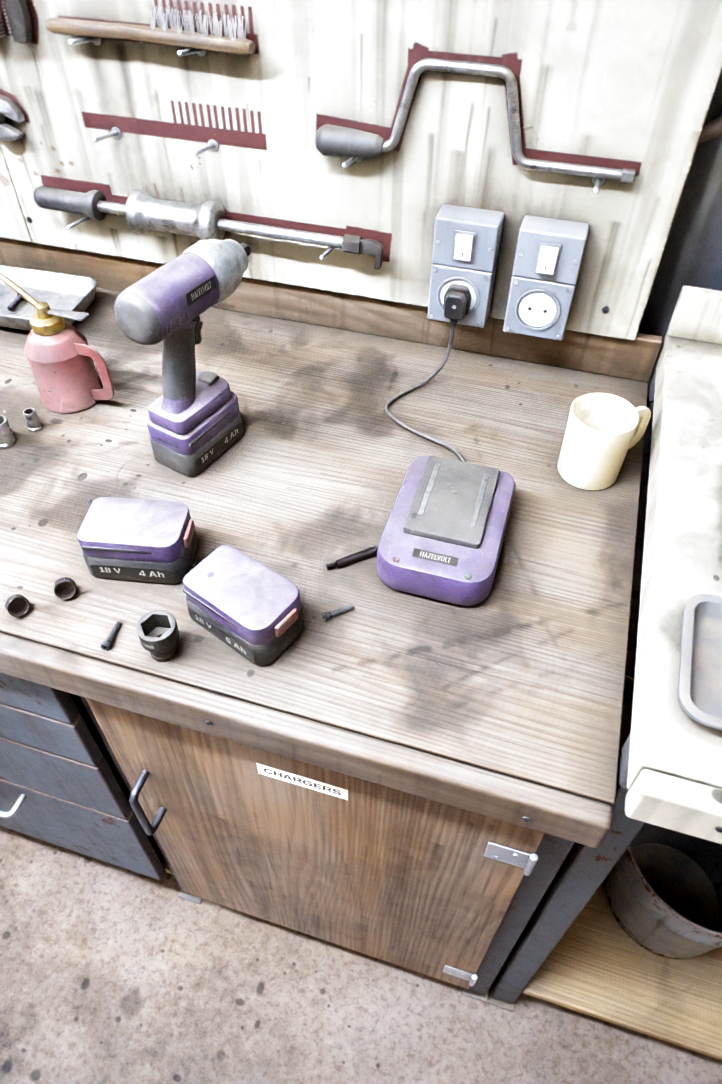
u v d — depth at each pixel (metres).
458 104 0.911
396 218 1.036
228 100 0.989
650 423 1.125
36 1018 1.357
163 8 0.932
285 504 0.942
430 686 0.766
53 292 1.255
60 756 1.054
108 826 1.228
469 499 0.866
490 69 0.864
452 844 0.858
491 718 0.742
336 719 0.741
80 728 0.968
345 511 0.934
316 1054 1.322
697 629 0.710
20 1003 1.373
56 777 1.122
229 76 0.967
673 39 0.804
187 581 0.773
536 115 0.894
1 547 0.892
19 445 1.016
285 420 1.053
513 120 0.891
